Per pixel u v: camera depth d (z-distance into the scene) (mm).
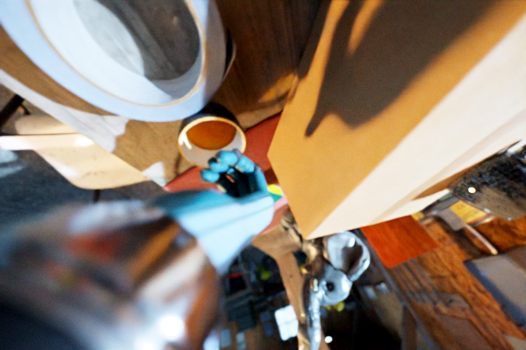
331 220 165
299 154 191
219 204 74
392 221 551
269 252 739
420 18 88
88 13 119
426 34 86
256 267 5078
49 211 1427
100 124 172
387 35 103
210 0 102
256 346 6229
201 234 59
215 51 121
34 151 1066
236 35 154
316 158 166
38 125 619
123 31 130
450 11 78
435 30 83
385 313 3167
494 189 169
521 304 741
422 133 98
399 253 507
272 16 152
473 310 1158
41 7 89
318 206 165
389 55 102
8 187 1178
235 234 77
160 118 142
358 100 122
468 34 73
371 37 112
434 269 1367
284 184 225
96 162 802
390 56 102
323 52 152
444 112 89
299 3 151
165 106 137
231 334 6607
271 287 7116
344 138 135
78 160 765
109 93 119
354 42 123
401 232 528
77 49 111
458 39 76
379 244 536
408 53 93
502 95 94
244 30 153
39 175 1184
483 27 69
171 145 214
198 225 60
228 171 154
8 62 124
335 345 5319
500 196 167
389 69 103
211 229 63
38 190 1262
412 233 516
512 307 783
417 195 195
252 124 229
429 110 86
